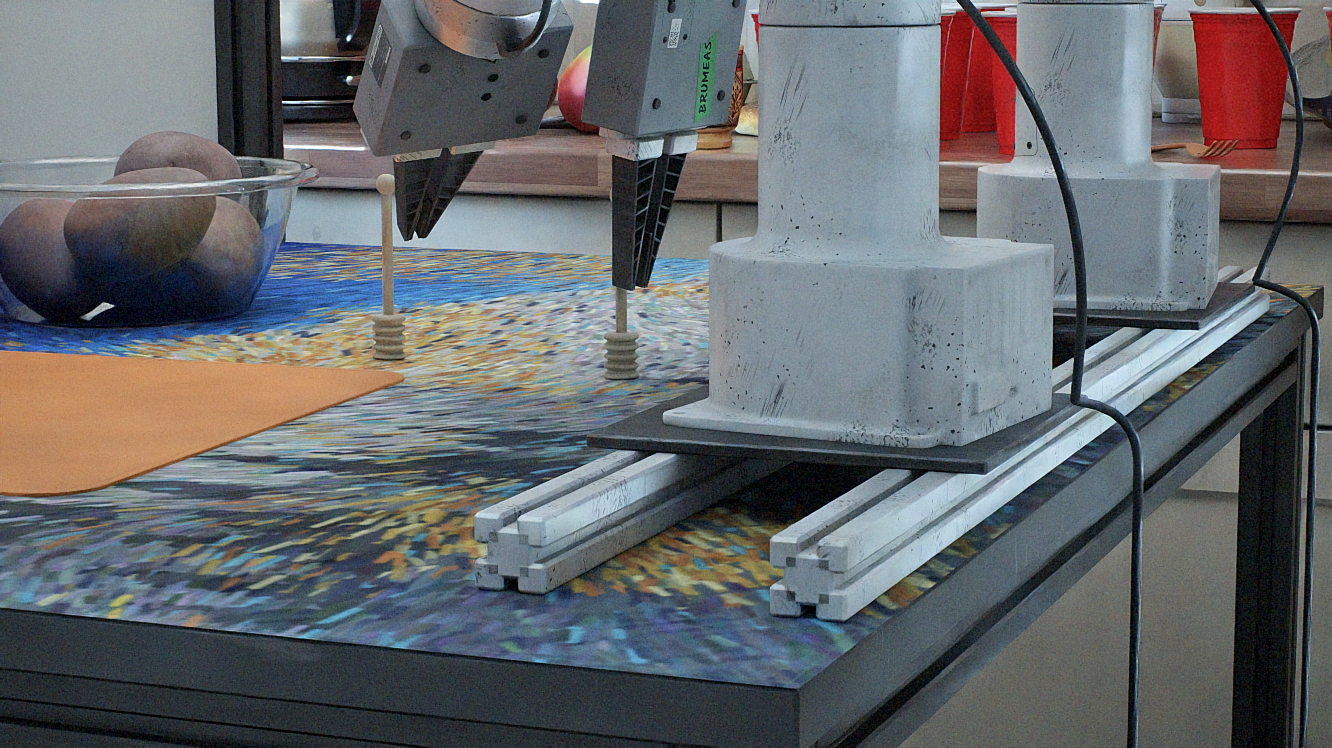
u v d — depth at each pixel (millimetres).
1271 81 2290
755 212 2288
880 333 1145
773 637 976
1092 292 1574
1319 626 2156
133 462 1303
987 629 1183
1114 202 1563
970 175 2189
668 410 1208
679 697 926
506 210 2380
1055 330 1745
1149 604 2208
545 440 1366
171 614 1014
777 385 1172
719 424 1185
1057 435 1304
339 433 1388
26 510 1202
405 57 1419
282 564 1095
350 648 971
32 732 1041
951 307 1138
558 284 1992
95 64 2081
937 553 1107
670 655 952
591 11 2945
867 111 1167
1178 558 2193
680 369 1592
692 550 1117
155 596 1042
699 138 2322
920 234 1187
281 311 1852
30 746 1042
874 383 1149
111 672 1011
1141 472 1194
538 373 1579
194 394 1500
